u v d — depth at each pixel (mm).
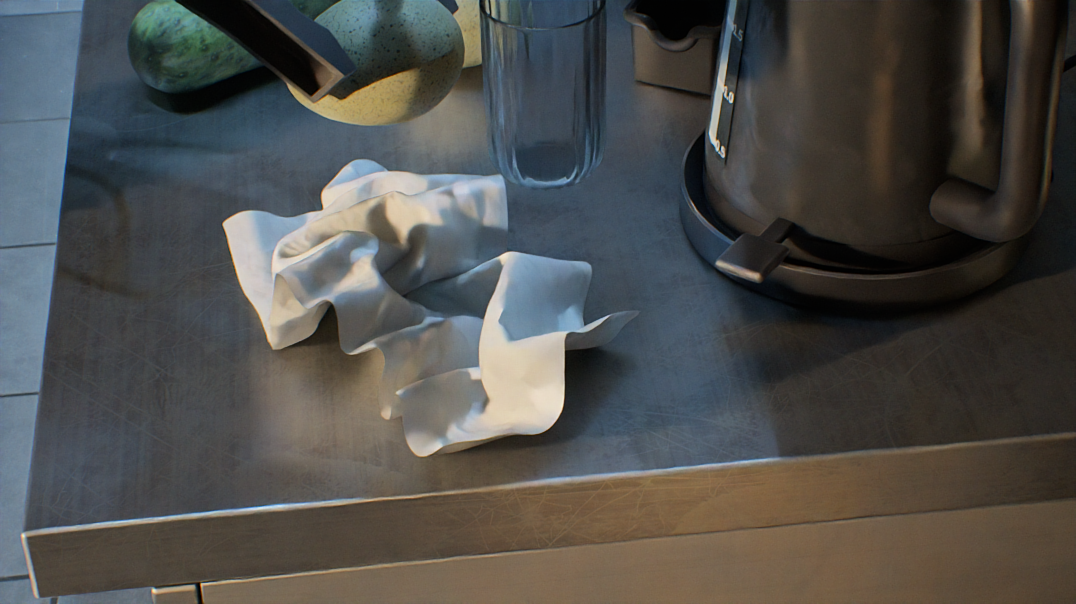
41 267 2648
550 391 945
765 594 995
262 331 1033
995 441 956
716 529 967
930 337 1018
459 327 992
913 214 1015
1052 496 979
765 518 966
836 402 980
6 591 2185
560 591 978
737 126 1032
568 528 956
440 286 1030
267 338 1029
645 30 1192
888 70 975
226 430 973
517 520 949
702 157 1118
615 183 1132
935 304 1034
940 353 1007
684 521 962
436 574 963
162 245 1095
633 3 1196
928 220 1019
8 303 2588
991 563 1000
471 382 976
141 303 1054
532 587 975
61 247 1095
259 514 929
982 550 994
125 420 981
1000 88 1010
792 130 1005
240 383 1001
